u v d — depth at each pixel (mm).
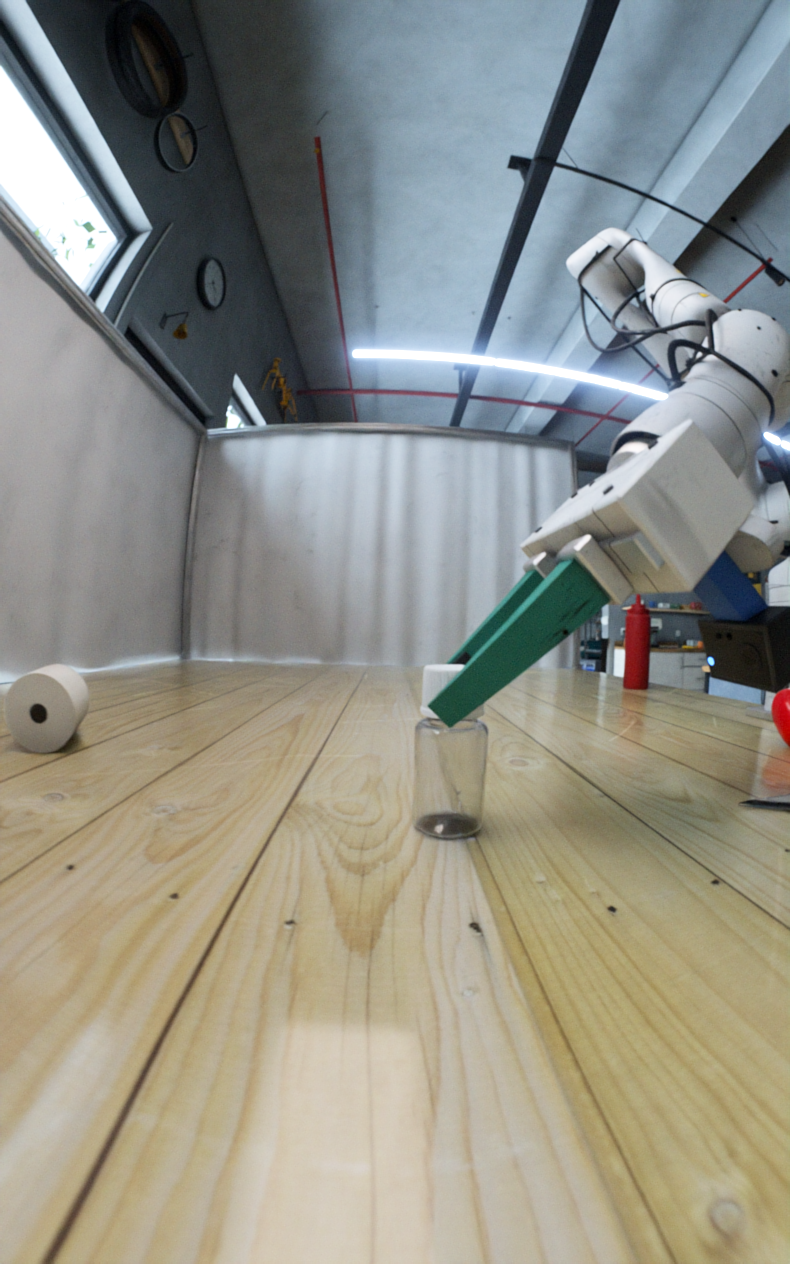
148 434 910
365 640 1260
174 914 113
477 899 142
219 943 104
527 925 123
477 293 2706
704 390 173
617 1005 76
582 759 324
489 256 2240
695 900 118
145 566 990
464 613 1287
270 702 562
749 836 156
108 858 137
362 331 3299
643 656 745
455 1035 74
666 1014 65
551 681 904
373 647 1261
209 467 1239
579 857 169
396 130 1001
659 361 389
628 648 765
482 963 104
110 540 810
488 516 1281
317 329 3232
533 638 178
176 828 180
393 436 1264
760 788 214
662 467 135
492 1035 73
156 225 888
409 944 115
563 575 171
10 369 369
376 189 1580
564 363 3199
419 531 1276
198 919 114
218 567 1240
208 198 1113
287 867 160
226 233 1490
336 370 3978
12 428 431
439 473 1269
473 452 1280
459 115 833
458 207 1744
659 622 4600
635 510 136
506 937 117
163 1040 55
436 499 1270
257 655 1258
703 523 136
